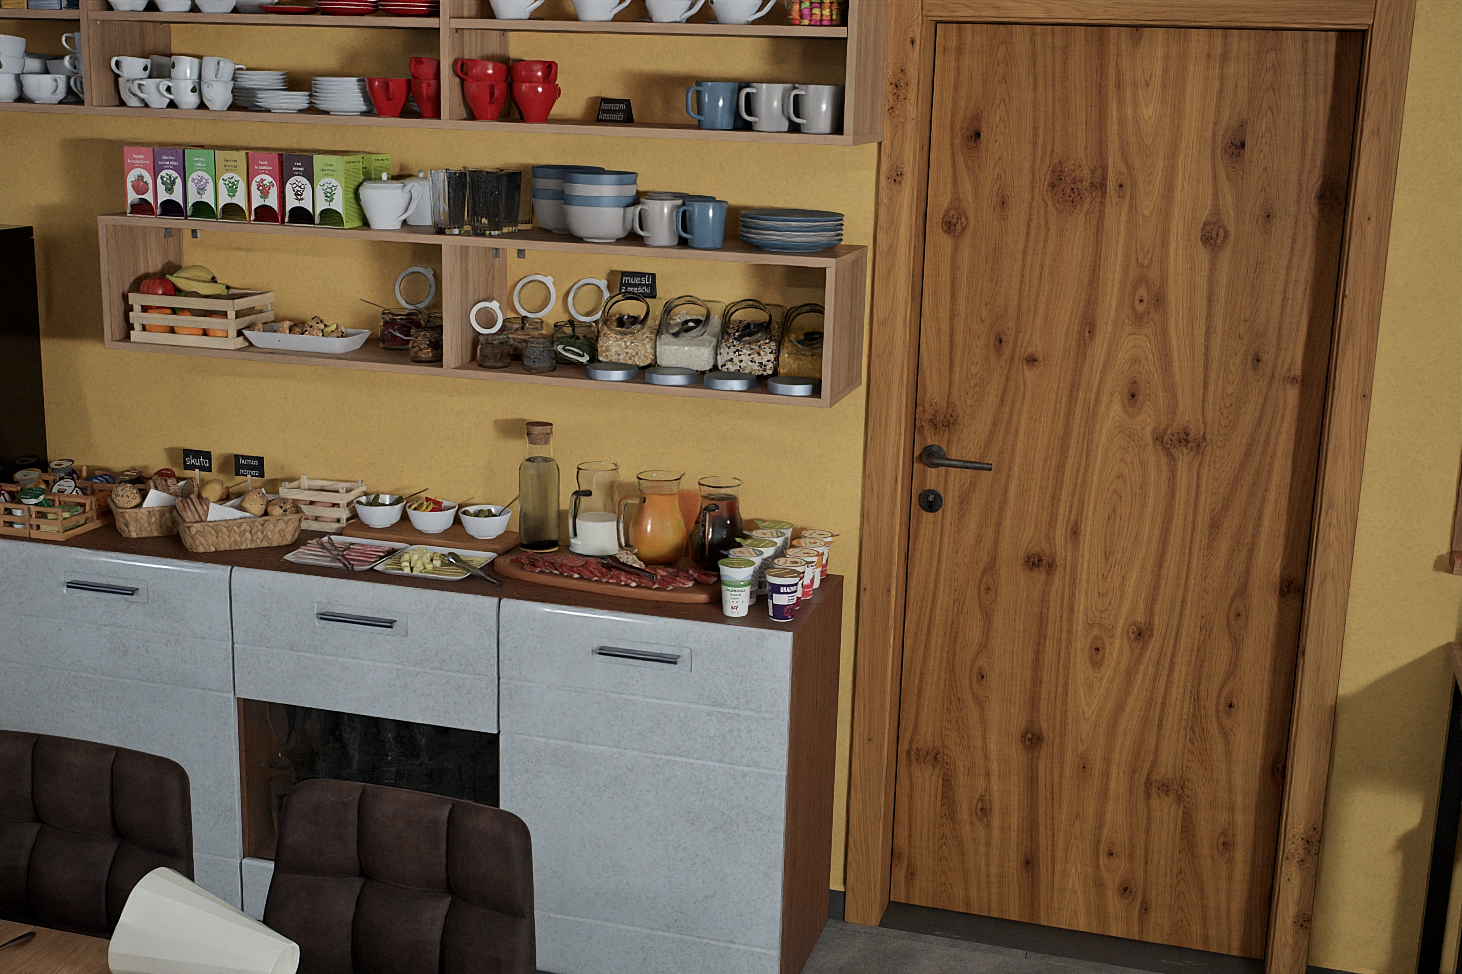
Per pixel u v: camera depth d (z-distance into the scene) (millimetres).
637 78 3665
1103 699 3778
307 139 3911
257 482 4136
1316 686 3516
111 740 3808
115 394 4197
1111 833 3837
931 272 3688
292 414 4071
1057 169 3570
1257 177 3464
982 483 3753
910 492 3801
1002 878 3932
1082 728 3805
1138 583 3703
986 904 3956
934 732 3904
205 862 3806
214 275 3840
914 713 3908
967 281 3670
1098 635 3751
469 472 3972
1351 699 3518
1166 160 3506
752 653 3334
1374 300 3331
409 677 3561
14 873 2539
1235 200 3485
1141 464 3648
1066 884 3892
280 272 4001
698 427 3792
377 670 3579
